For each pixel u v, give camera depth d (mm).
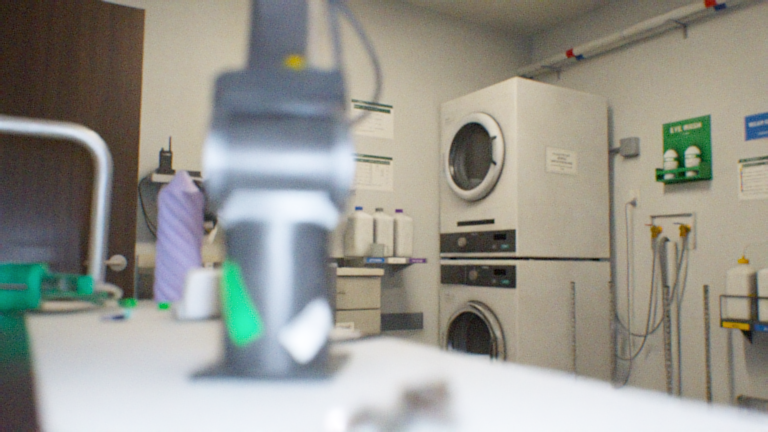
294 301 334
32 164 2316
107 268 2428
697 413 267
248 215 342
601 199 3584
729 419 257
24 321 601
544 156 3360
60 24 2394
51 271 2327
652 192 3486
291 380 319
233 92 370
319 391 304
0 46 2285
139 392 298
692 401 3222
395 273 3663
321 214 350
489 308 3389
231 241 342
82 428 233
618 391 311
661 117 3460
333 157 345
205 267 2590
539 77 4298
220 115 344
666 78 3445
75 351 427
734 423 250
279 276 332
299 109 371
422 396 246
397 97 3747
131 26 2531
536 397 295
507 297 3258
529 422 249
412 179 3769
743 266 2911
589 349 3453
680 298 3308
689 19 3283
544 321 3284
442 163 3820
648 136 3526
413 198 3764
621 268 3640
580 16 4005
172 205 908
